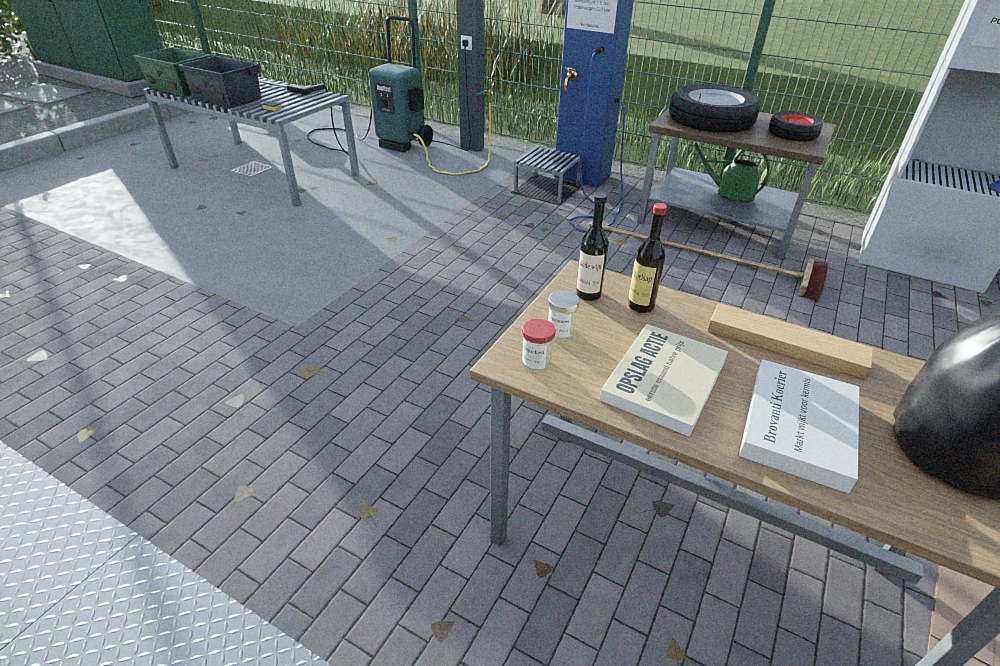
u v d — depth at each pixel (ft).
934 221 9.828
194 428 7.289
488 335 8.873
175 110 16.271
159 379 7.971
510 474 6.827
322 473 6.785
